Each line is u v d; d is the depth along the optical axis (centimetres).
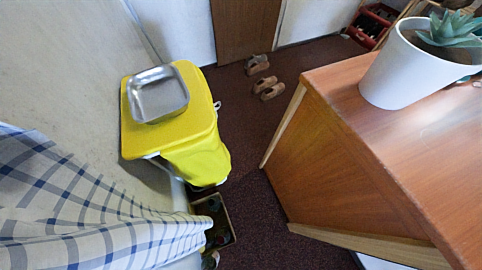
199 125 41.1
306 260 80.4
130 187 41.9
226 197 99.1
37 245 13.5
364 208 34.1
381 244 30.0
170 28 117.2
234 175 105.6
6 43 21.4
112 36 64.1
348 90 32.5
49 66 28.3
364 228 35.8
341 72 35.3
